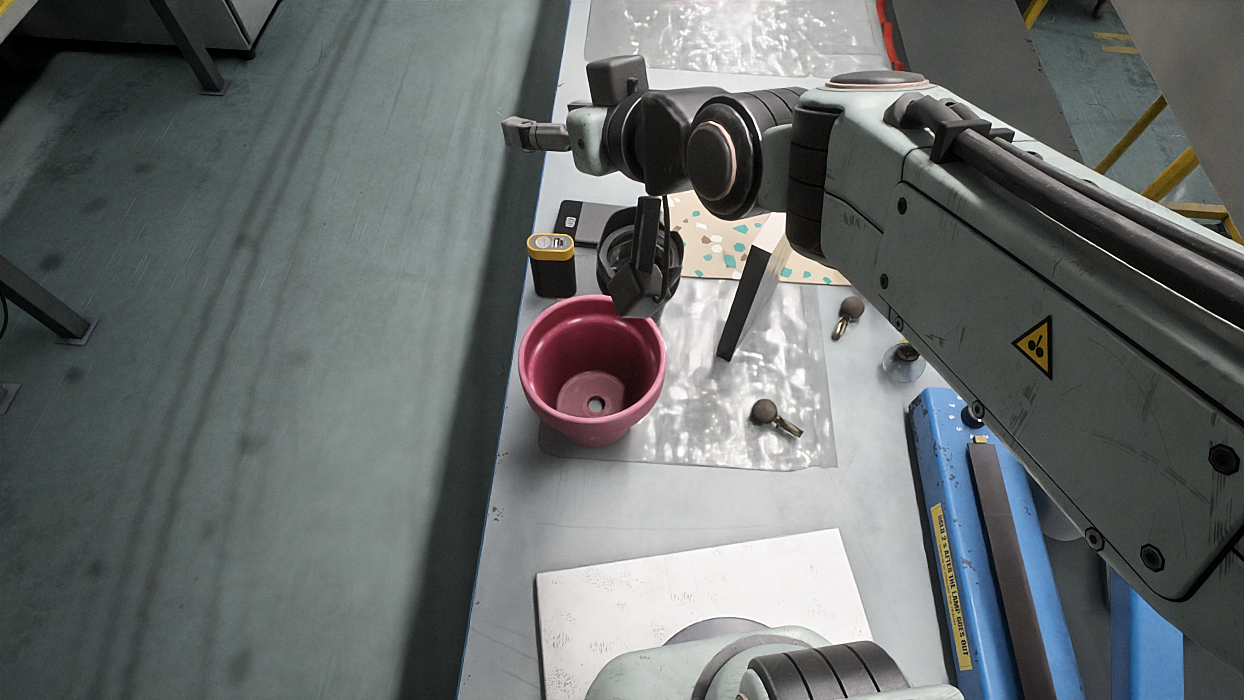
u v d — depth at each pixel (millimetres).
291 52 2220
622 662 411
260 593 1346
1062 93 2276
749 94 240
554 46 2292
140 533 1396
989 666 548
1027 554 598
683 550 641
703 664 412
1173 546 96
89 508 1418
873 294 181
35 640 1283
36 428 1506
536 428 700
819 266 824
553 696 561
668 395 726
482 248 1825
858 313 770
